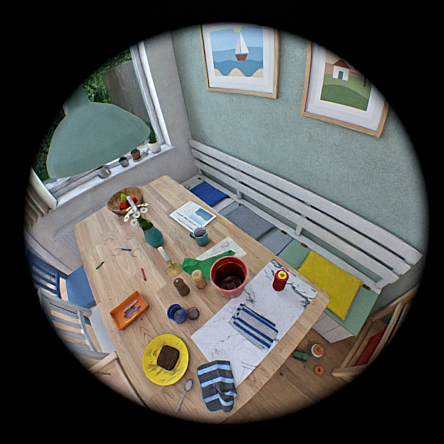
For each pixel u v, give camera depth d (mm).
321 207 1050
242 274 830
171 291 876
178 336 733
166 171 1844
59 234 1322
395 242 791
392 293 1003
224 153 1490
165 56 1229
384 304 1099
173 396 577
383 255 882
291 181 1189
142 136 500
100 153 416
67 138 390
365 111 637
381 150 684
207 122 1495
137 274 955
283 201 1271
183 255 1015
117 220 1268
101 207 1503
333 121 759
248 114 1131
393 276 887
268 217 1546
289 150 1063
